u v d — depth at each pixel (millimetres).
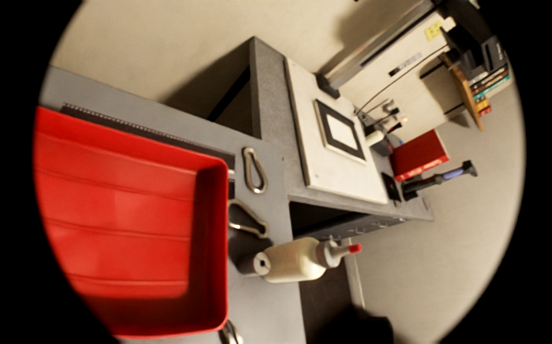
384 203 837
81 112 218
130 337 129
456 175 939
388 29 740
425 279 1279
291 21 765
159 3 648
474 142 1265
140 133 256
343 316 1475
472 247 1126
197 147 302
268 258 254
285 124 656
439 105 1274
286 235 335
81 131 185
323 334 1296
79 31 656
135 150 223
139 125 260
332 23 784
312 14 748
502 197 1064
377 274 1533
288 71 804
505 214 1025
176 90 981
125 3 623
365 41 861
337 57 921
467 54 505
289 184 544
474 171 889
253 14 728
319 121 750
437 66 994
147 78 900
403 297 1345
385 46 758
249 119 1217
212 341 202
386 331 1300
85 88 231
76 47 707
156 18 690
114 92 255
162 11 673
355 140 868
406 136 1562
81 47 714
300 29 795
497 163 1130
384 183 961
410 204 1089
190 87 977
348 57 925
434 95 1188
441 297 1168
